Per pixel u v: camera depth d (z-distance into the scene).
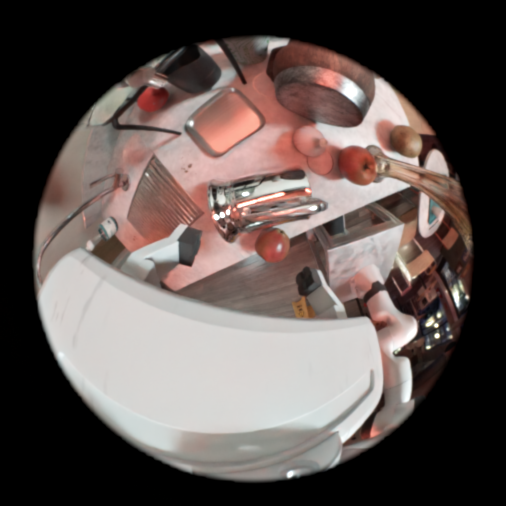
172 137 0.131
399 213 0.773
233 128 0.130
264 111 0.106
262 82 0.060
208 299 2.512
